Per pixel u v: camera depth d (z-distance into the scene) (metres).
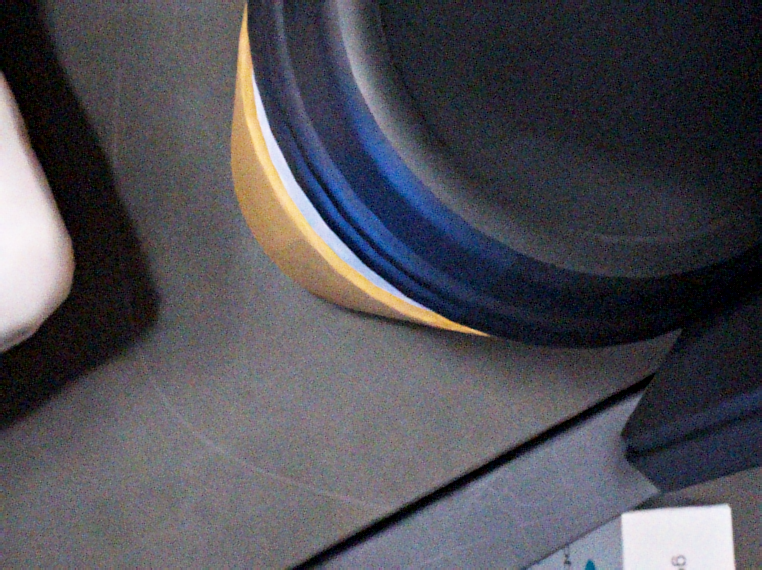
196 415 0.210
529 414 0.225
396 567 0.218
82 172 0.211
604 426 0.231
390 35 0.117
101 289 0.209
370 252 0.123
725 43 0.125
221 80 0.220
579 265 0.117
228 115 0.219
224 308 0.214
